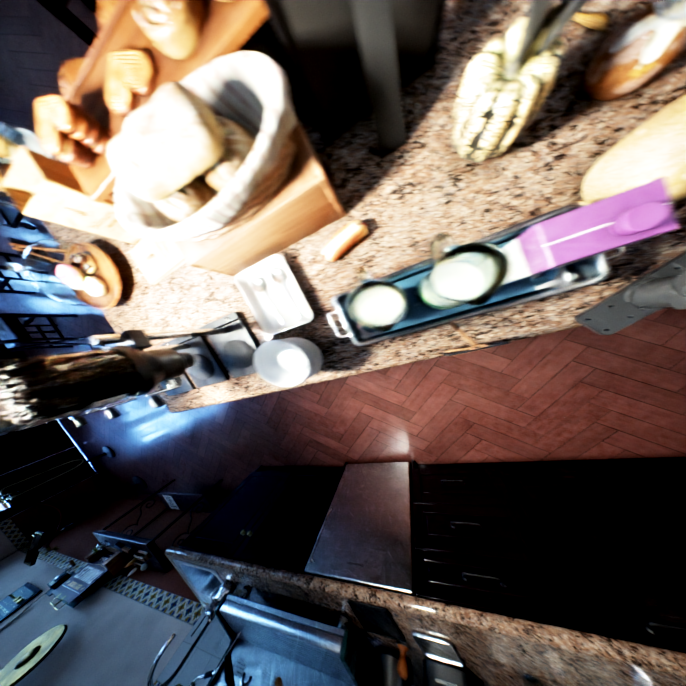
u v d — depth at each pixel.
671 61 0.256
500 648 0.670
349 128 0.401
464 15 0.316
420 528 1.059
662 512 0.843
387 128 0.351
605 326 0.360
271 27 0.394
